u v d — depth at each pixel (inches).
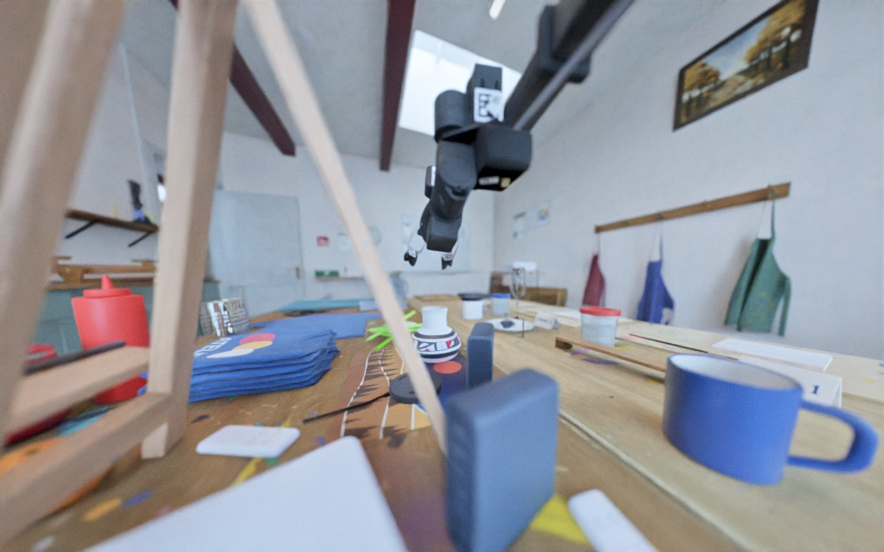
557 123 103.65
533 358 17.73
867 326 42.74
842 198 44.41
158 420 7.46
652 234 74.69
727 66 57.29
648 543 5.48
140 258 69.01
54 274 50.21
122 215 64.61
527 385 5.65
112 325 11.65
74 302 11.05
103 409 11.25
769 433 6.62
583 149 96.98
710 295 62.50
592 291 92.55
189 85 5.78
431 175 12.32
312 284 129.31
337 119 99.92
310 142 5.05
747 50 54.20
